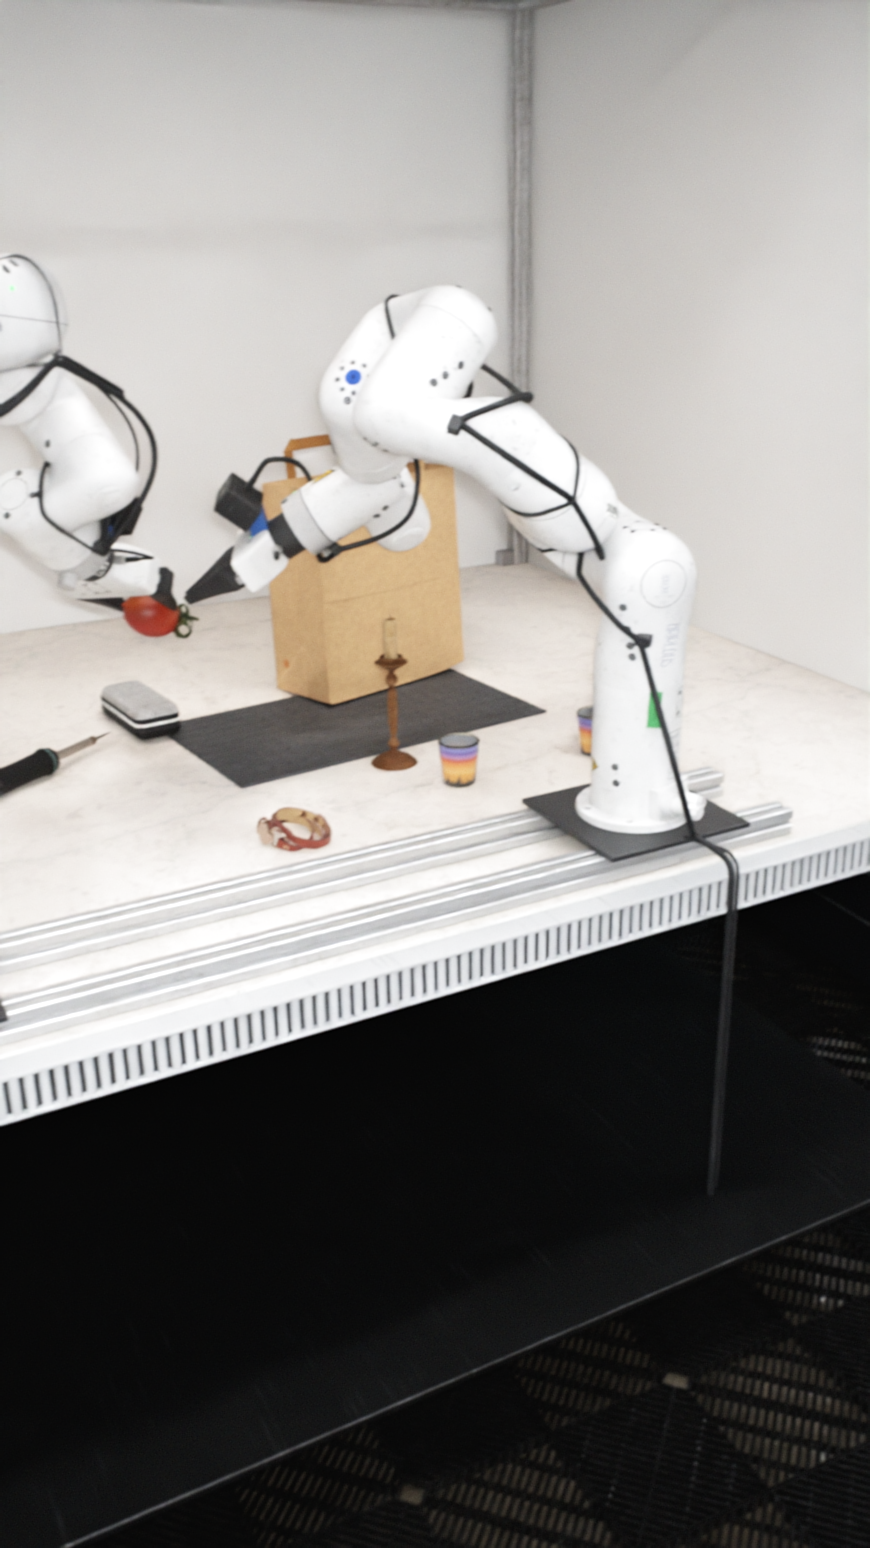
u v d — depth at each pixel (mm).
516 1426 1798
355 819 1586
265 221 2313
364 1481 1727
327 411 1402
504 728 1859
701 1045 2240
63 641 2282
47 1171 1970
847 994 2773
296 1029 1245
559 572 2647
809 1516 1671
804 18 1838
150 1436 1537
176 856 1502
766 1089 2124
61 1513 1447
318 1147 2011
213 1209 1888
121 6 2105
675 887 1419
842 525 1953
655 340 2250
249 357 2375
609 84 2231
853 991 2784
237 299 2333
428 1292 1736
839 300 1878
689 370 2188
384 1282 1753
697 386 2178
